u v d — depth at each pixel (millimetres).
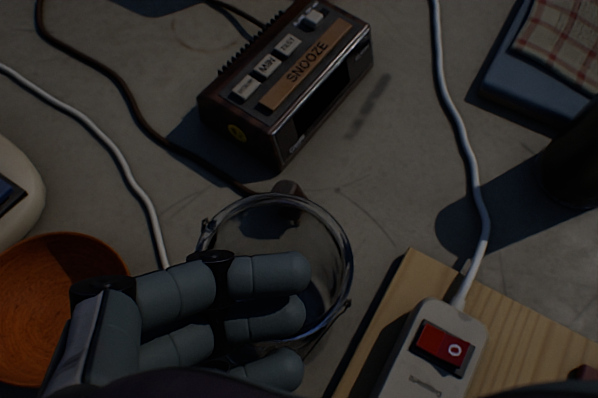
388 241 528
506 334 477
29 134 566
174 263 509
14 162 513
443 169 568
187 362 161
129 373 102
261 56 549
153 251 514
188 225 527
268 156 539
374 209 543
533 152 582
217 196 543
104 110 583
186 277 152
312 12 565
